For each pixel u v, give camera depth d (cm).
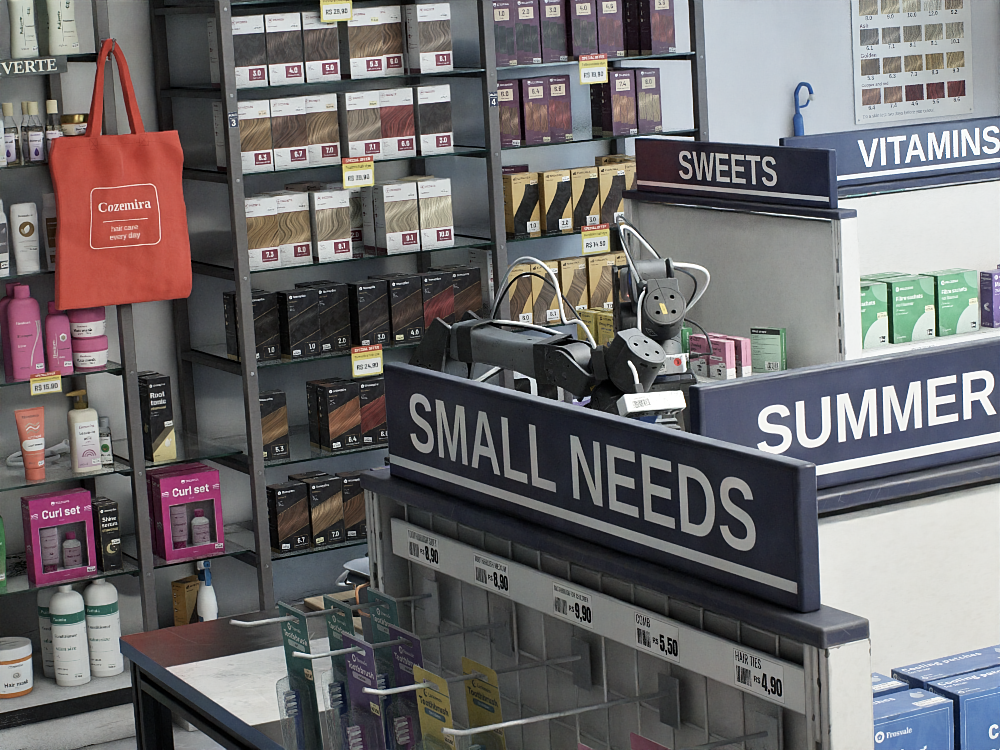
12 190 604.4
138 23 615.6
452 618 229.7
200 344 634.2
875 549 219.9
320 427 612.6
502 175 631.6
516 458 210.6
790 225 460.2
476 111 666.6
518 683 217.5
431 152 612.9
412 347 665.2
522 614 217.5
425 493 224.8
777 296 466.9
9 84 600.9
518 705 217.9
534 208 632.5
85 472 618.5
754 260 472.0
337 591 662.5
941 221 501.5
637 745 181.2
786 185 458.4
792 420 213.9
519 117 624.8
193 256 630.4
